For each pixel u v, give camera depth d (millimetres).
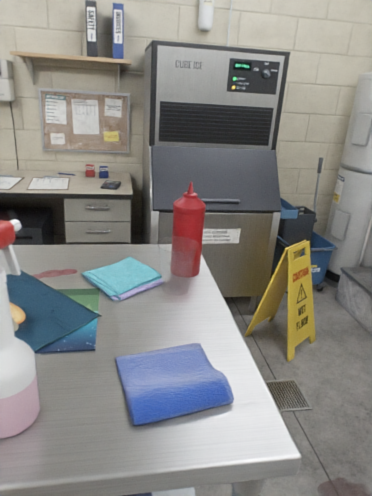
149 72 2163
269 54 2098
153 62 2020
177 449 514
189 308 844
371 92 2479
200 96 2127
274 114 2231
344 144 2987
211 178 2176
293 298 2057
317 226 3230
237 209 2163
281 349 2193
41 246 1105
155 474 484
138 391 577
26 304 809
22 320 716
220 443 527
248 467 507
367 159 2580
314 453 1569
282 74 2150
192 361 670
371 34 2704
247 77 2124
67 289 881
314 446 1600
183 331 763
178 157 2168
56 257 1043
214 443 527
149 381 604
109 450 506
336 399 1857
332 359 2138
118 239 2364
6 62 2303
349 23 2653
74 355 677
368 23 2673
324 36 2659
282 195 3069
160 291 906
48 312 785
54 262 1014
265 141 2282
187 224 923
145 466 488
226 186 2181
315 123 2886
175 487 499
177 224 935
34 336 711
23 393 503
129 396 571
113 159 2748
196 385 590
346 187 2742
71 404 574
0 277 457
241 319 2455
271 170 2251
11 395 490
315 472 1490
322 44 2677
